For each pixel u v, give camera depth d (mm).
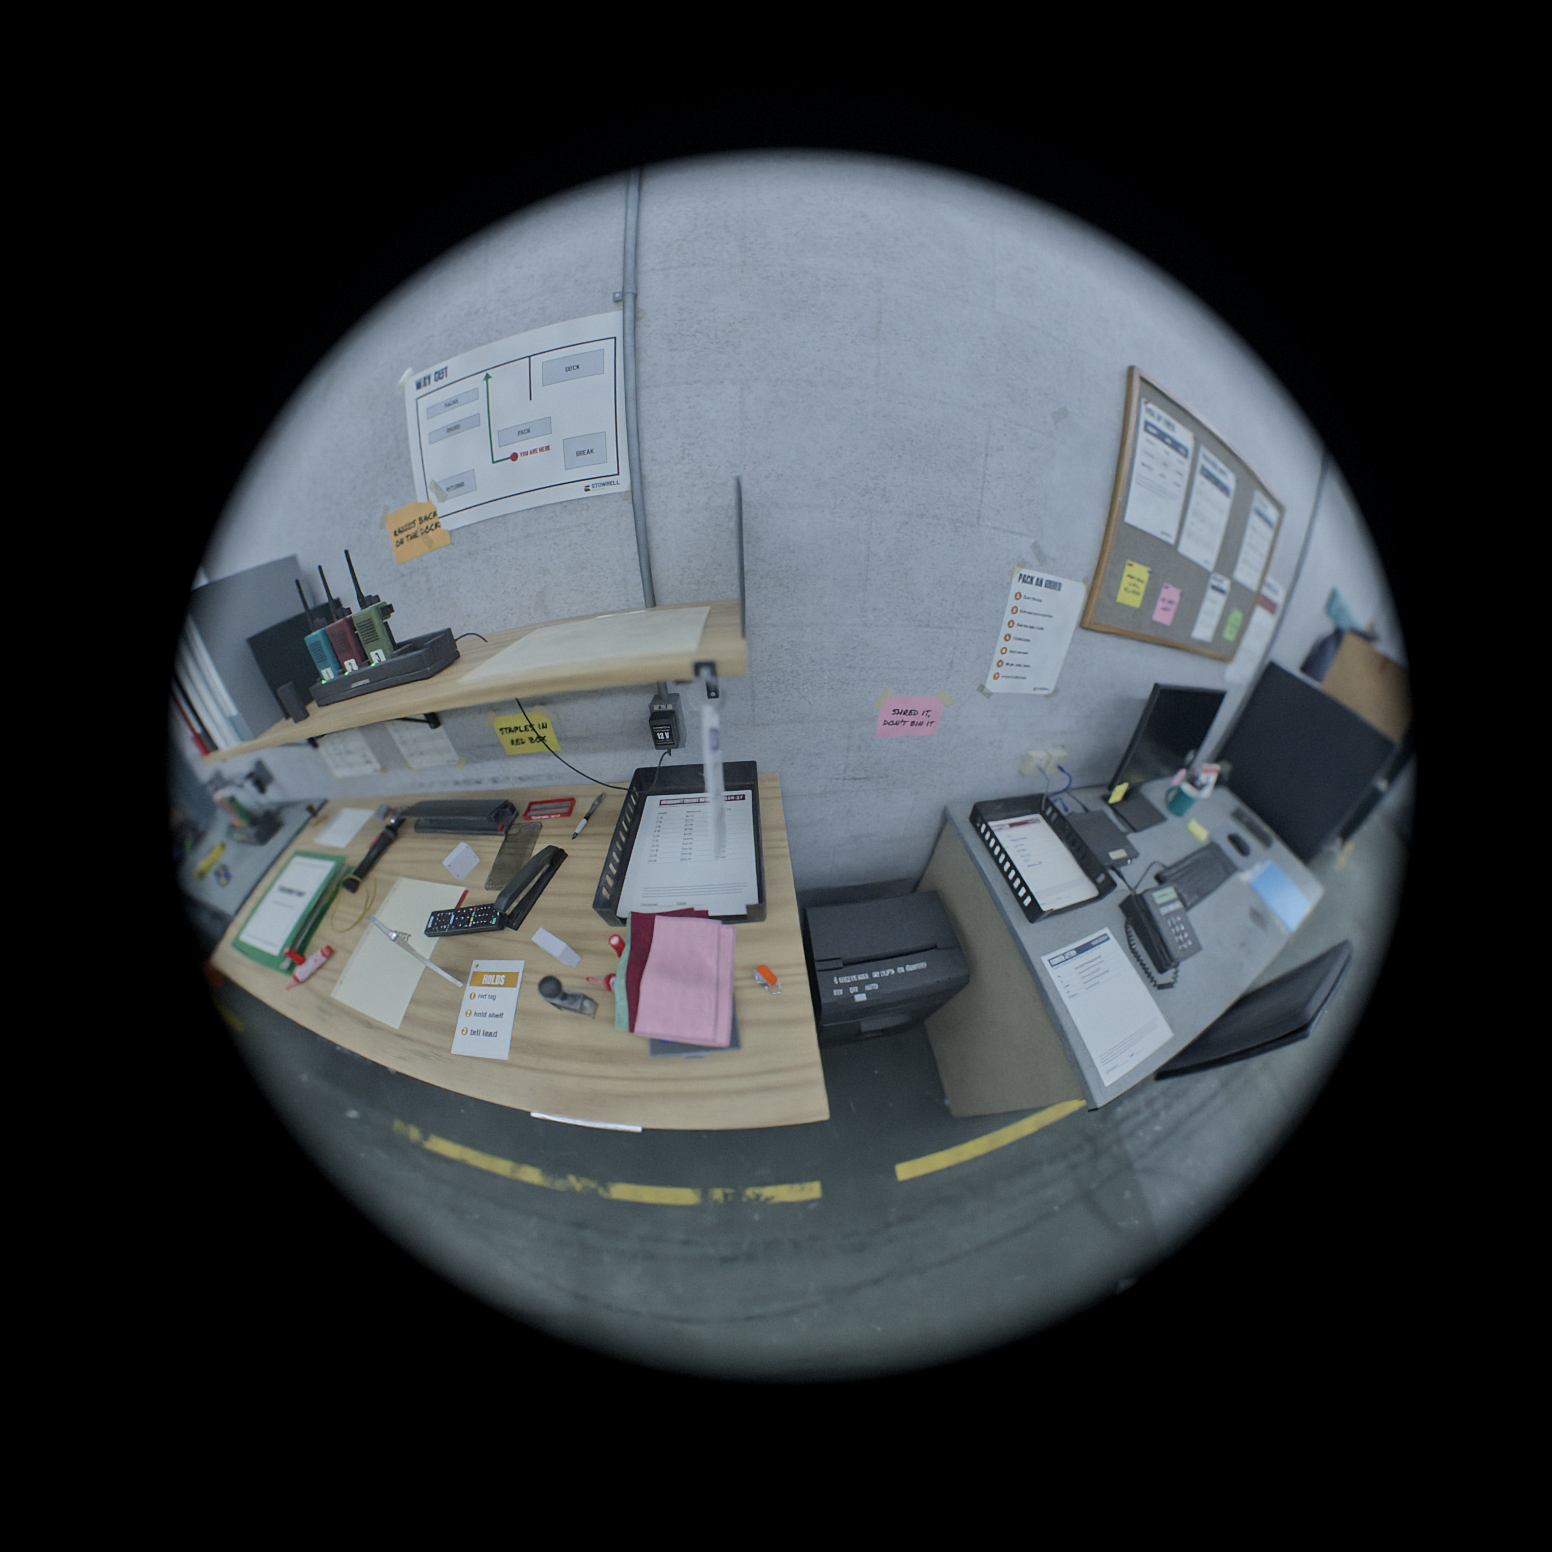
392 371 181
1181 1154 433
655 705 617
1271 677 729
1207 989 410
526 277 167
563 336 253
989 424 398
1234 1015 350
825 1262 454
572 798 689
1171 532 480
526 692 316
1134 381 288
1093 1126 645
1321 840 527
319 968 287
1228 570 523
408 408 236
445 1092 672
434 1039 285
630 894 520
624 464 403
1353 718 397
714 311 273
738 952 459
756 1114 292
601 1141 701
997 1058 627
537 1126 689
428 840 571
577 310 231
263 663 232
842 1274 420
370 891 442
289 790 597
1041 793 951
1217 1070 606
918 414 394
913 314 284
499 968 394
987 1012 698
